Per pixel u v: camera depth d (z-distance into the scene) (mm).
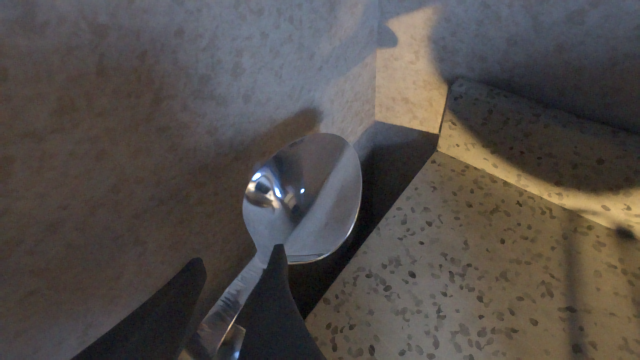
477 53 213
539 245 209
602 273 196
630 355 173
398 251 214
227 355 140
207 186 183
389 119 304
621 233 210
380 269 208
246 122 185
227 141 180
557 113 195
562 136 192
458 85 218
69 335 157
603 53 171
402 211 232
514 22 187
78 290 149
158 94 138
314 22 192
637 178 182
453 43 218
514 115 203
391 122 304
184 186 170
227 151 183
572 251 205
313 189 163
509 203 229
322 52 210
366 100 286
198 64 146
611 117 188
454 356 176
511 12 185
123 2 114
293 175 163
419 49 237
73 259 141
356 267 210
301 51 194
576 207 217
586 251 204
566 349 174
